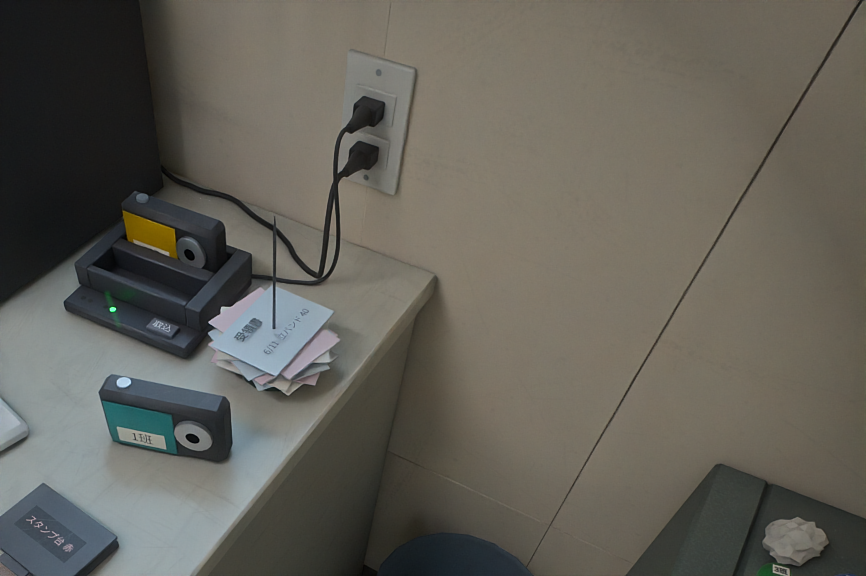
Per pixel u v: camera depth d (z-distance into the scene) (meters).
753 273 0.656
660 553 0.828
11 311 0.779
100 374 0.727
